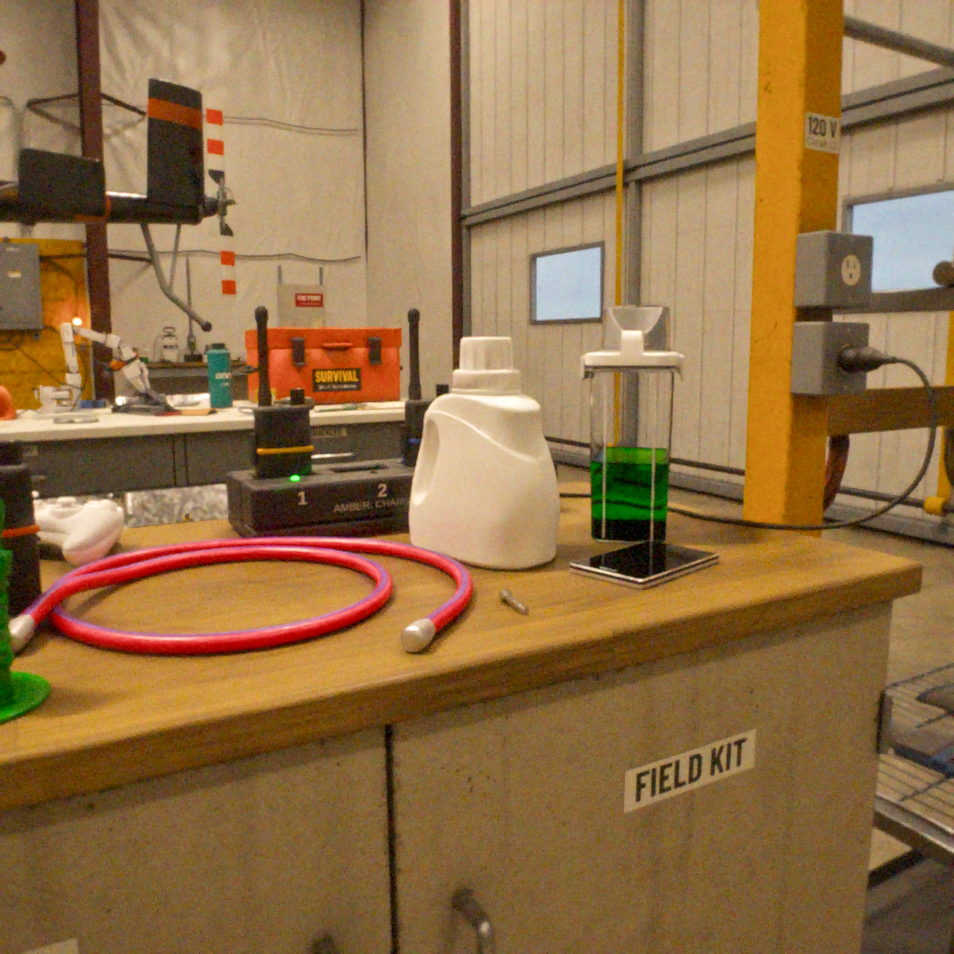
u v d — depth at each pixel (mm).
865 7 4694
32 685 473
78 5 9457
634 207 6548
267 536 812
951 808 1953
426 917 551
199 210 5603
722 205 5818
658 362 776
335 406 2698
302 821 498
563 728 587
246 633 536
